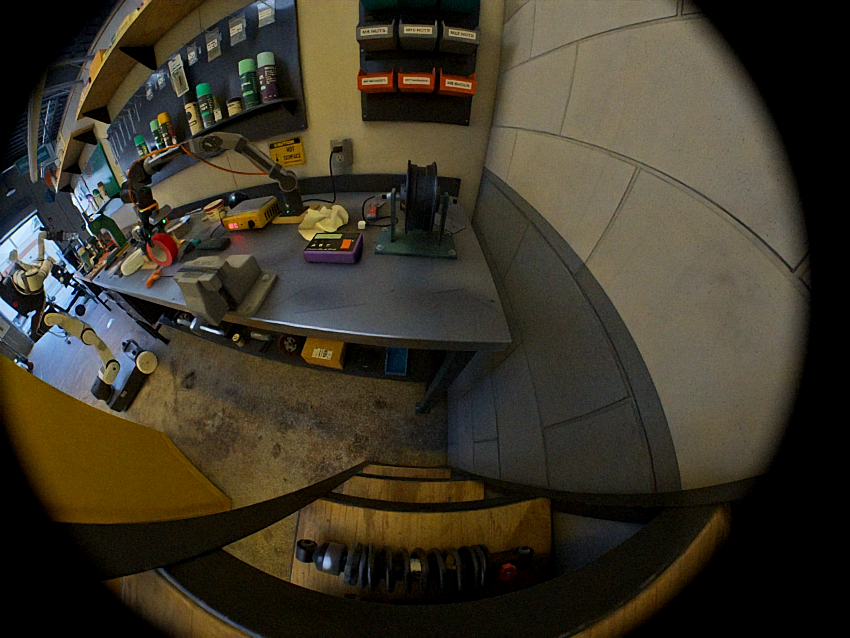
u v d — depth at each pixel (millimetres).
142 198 284
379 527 168
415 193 349
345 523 169
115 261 577
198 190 767
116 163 416
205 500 388
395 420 962
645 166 100
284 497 150
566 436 205
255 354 980
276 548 398
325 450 826
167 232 575
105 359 547
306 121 573
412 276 424
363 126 606
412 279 417
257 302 351
